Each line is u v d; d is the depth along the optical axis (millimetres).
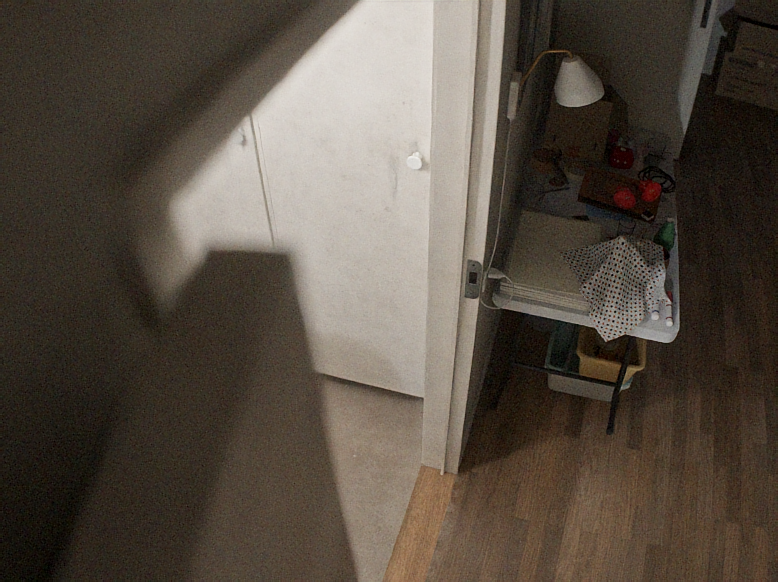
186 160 256
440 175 1450
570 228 2172
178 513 171
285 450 252
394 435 2517
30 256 192
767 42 3966
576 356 2731
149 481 177
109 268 238
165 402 197
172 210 254
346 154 1767
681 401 2582
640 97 3589
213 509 174
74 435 232
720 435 2453
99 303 236
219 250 246
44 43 174
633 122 3724
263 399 218
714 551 2102
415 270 2012
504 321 2915
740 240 3292
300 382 268
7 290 184
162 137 245
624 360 2220
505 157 1763
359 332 2319
